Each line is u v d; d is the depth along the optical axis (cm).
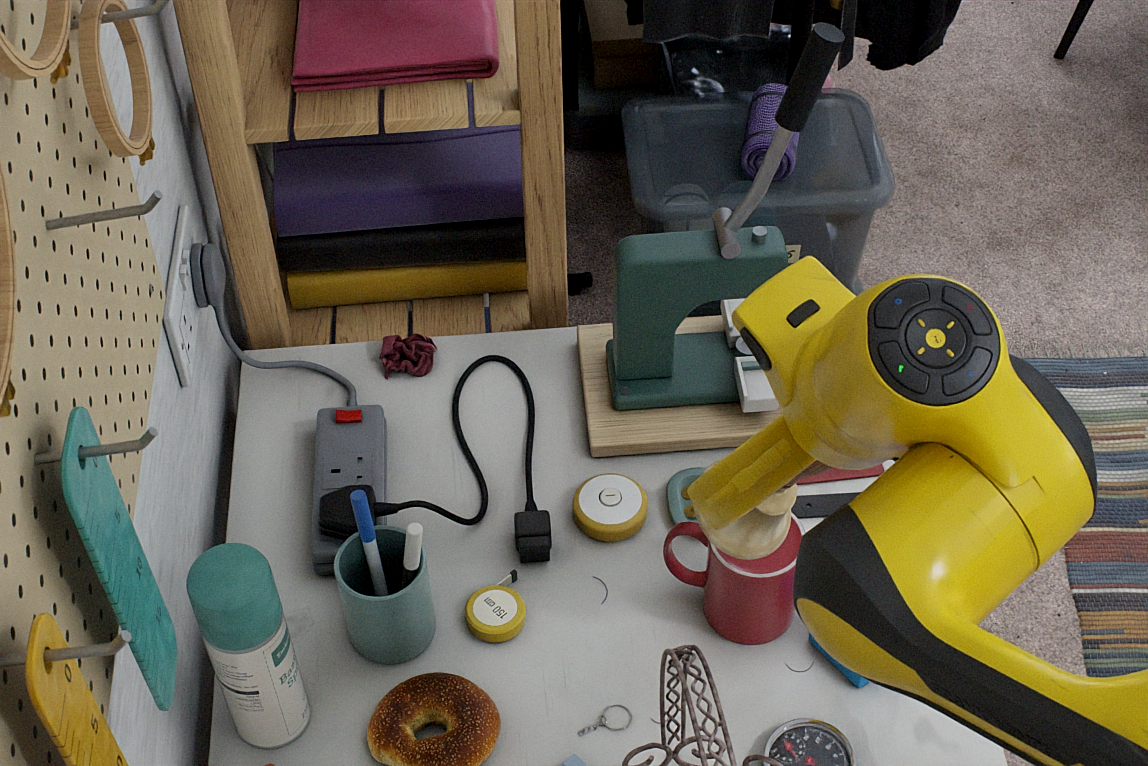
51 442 83.8
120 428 99.6
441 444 144.0
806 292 91.5
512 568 133.8
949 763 119.3
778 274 92.5
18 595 75.9
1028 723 69.6
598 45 275.3
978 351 75.5
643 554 134.6
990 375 75.4
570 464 142.0
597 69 279.6
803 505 137.6
